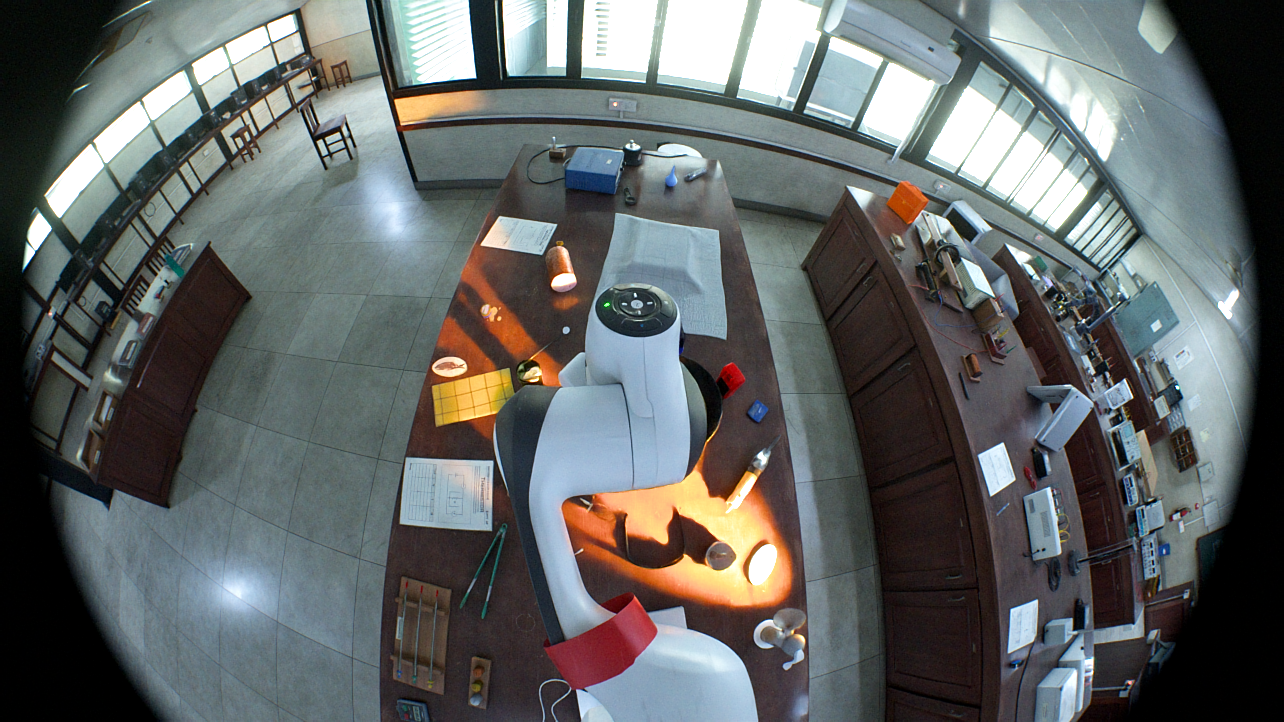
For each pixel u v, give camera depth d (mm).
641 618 203
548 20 2575
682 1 2446
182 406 1246
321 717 680
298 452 1532
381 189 2991
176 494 1014
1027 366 1490
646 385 272
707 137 2700
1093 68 582
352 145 3553
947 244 1705
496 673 620
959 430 1234
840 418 2152
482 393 1071
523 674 632
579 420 262
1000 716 402
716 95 2389
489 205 2936
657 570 845
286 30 5107
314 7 3604
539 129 2628
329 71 5027
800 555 889
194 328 1401
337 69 5061
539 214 1584
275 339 1906
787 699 626
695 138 2725
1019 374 1437
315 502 1406
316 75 4940
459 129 2542
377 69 5385
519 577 788
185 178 2488
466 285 1305
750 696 165
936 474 1314
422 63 2129
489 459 961
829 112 2642
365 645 1049
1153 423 1465
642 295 300
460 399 1048
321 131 2841
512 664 644
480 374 1109
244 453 1402
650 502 954
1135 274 2444
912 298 1621
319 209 2765
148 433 876
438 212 2832
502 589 761
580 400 276
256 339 1866
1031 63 1168
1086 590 630
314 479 1476
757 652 718
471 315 1231
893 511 1553
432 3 2005
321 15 3834
